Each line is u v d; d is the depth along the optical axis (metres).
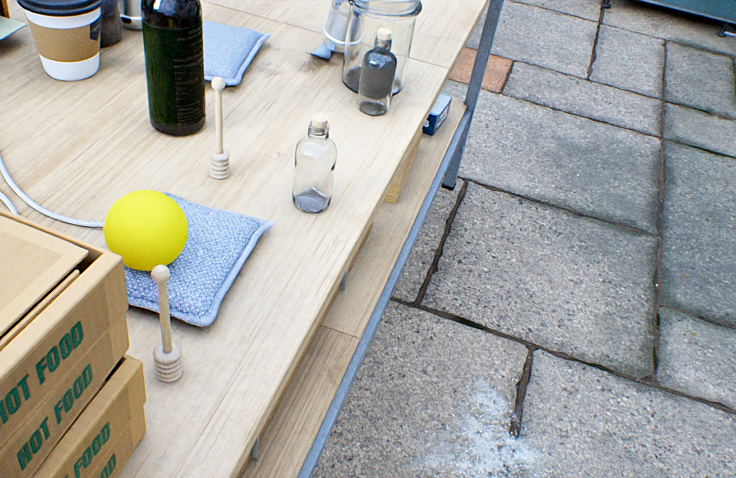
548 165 2.432
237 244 0.645
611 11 3.493
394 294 1.890
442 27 1.075
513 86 2.809
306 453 1.175
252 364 0.574
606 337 1.874
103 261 0.386
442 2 1.143
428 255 2.020
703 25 3.508
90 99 0.819
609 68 3.033
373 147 0.820
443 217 2.154
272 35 0.989
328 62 0.953
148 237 0.562
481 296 1.927
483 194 2.264
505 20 3.256
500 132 2.548
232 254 0.636
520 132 2.566
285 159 0.782
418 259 2.002
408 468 1.518
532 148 2.498
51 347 0.355
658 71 3.070
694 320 1.963
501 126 2.579
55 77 0.838
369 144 0.823
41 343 0.346
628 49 3.196
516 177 2.356
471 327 1.839
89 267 0.382
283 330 0.604
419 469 1.520
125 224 0.561
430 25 1.075
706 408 1.740
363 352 1.369
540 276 2.015
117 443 0.472
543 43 3.130
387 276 1.503
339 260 0.675
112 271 0.385
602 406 1.704
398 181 1.660
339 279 0.675
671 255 2.159
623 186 2.397
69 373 0.390
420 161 1.827
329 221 0.715
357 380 1.671
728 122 2.813
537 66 2.964
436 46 1.027
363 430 1.573
